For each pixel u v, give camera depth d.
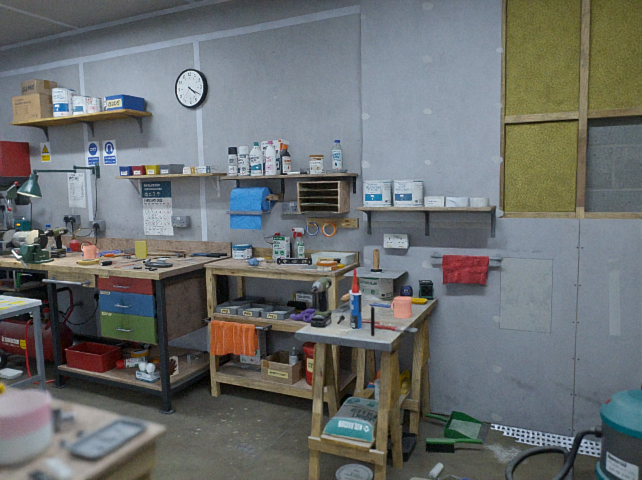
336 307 2.927
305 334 2.275
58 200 4.421
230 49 3.494
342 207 3.115
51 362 4.100
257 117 3.456
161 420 3.042
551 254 2.671
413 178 2.950
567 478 2.297
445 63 2.804
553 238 2.658
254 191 3.327
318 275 2.945
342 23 3.123
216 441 2.778
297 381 3.165
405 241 2.961
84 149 4.215
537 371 2.762
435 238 2.931
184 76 3.656
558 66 2.590
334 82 3.186
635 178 2.539
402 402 2.681
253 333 3.092
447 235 2.899
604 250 2.560
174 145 3.794
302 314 3.073
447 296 2.936
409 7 2.857
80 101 3.925
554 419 2.749
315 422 2.376
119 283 3.185
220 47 3.528
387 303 2.774
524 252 2.728
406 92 2.916
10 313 3.044
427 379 2.921
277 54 3.340
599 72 2.510
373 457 2.218
